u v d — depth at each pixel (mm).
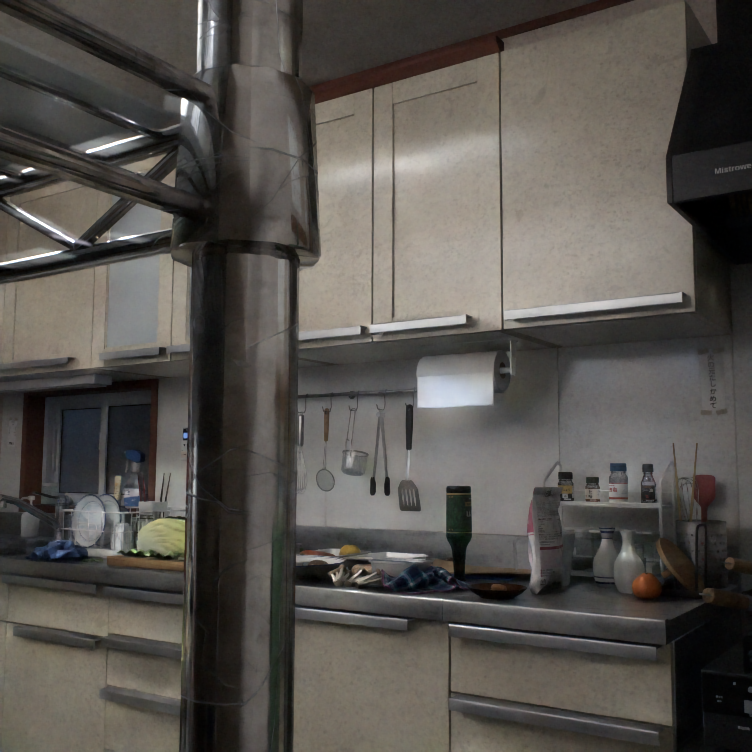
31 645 2558
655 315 1919
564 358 2389
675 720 1582
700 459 2171
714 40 2247
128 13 2500
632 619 1590
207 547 186
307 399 2860
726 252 2046
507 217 2135
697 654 1726
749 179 1592
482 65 2209
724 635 1921
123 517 2645
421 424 2616
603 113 2023
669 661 1577
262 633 185
